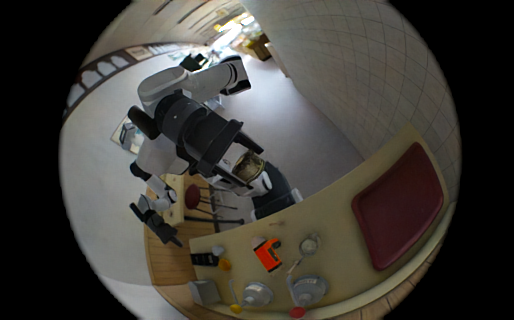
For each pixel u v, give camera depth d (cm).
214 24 627.1
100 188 44.0
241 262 44.3
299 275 30.8
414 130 23.2
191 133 17.9
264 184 120.4
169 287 47.3
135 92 123.3
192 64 326.6
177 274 70.0
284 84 227.1
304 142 153.6
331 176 119.4
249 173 21.1
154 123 16.1
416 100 17.0
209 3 194.6
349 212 33.0
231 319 19.8
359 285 16.2
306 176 135.2
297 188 135.2
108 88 62.7
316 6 25.7
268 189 121.1
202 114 20.2
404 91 22.2
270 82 257.8
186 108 16.9
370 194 29.5
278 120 193.4
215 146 18.8
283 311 22.7
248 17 1135.1
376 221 24.6
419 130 21.8
